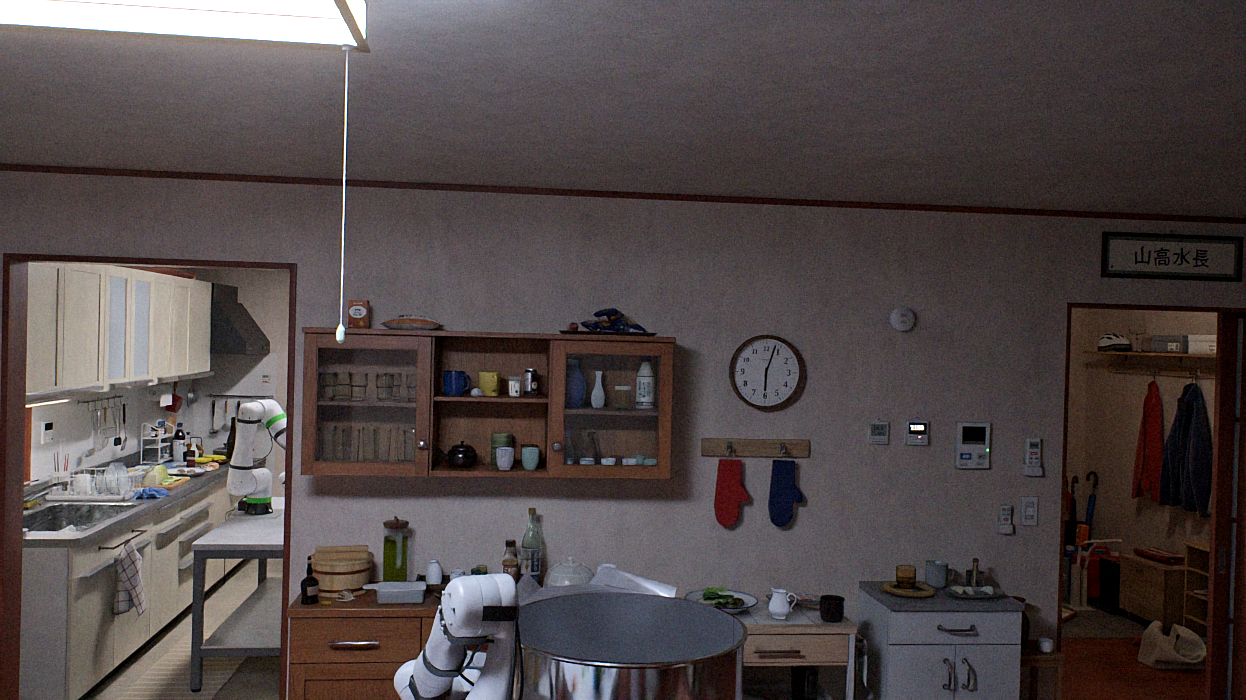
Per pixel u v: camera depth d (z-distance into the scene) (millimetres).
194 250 3755
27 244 3690
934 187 3617
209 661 5404
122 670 5247
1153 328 7096
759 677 4020
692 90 2303
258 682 5117
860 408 4049
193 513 6106
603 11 1763
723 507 3934
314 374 3532
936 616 3736
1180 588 6411
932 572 3957
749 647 3563
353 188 3815
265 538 5093
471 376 3865
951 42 1891
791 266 4009
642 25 1836
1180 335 6472
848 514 4051
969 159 3061
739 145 2935
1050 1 1656
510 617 1501
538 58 2073
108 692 4931
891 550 4073
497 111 2575
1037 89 2217
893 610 3702
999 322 4109
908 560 4082
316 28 1578
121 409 6608
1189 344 6384
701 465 3981
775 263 4001
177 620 6157
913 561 4084
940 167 3210
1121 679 5541
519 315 3892
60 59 2194
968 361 4097
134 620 5260
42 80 2390
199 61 2175
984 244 4096
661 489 3965
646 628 3107
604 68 2136
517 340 3882
